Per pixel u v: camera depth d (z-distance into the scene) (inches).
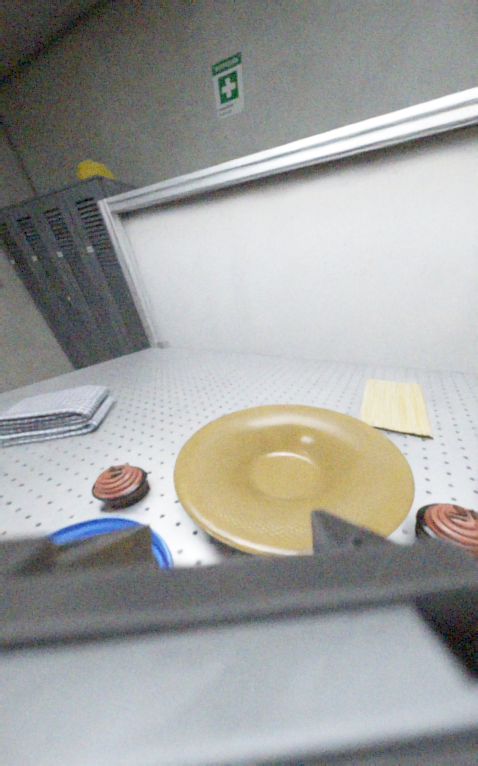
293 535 8.43
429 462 14.16
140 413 21.42
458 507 9.23
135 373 31.20
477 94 15.13
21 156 71.02
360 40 36.11
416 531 10.24
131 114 53.58
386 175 19.96
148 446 16.99
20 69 57.58
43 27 48.79
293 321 30.64
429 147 18.12
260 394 23.63
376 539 2.45
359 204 21.69
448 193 19.04
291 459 14.58
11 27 48.45
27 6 45.04
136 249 34.65
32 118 63.19
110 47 48.44
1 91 62.45
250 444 14.70
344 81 38.91
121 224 32.75
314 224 23.90
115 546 2.13
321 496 10.99
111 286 60.85
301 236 24.96
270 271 28.43
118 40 47.33
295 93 41.82
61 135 62.64
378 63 36.62
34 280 72.96
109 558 2.02
